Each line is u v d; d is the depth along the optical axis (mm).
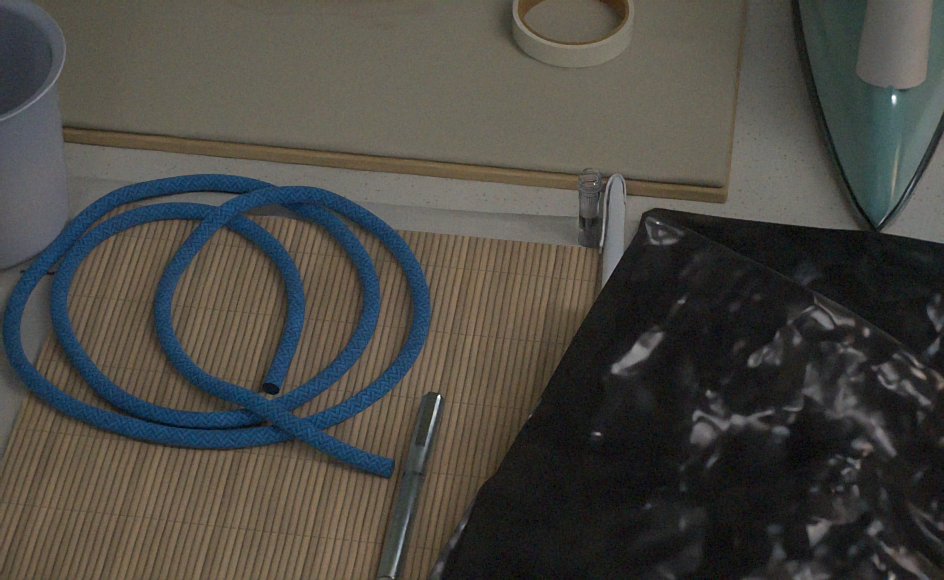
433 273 1296
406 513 1169
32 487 1196
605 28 1418
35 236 1292
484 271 1296
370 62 1399
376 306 1268
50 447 1214
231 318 1274
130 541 1173
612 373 1165
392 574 1145
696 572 1100
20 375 1239
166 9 1433
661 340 1165
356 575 1158
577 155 1344
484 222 1328
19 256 1294
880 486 1148
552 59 1392
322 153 1357
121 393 1226
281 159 1362
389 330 1267
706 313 1168
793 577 1097
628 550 1101
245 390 1216
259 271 1298
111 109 1373
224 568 1161
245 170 1361
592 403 1164
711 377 1158
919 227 1326
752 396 1157
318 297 1284
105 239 1311
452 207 1339
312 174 1358
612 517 1113
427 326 1260
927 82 1331
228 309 1278
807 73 1403
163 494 1193
